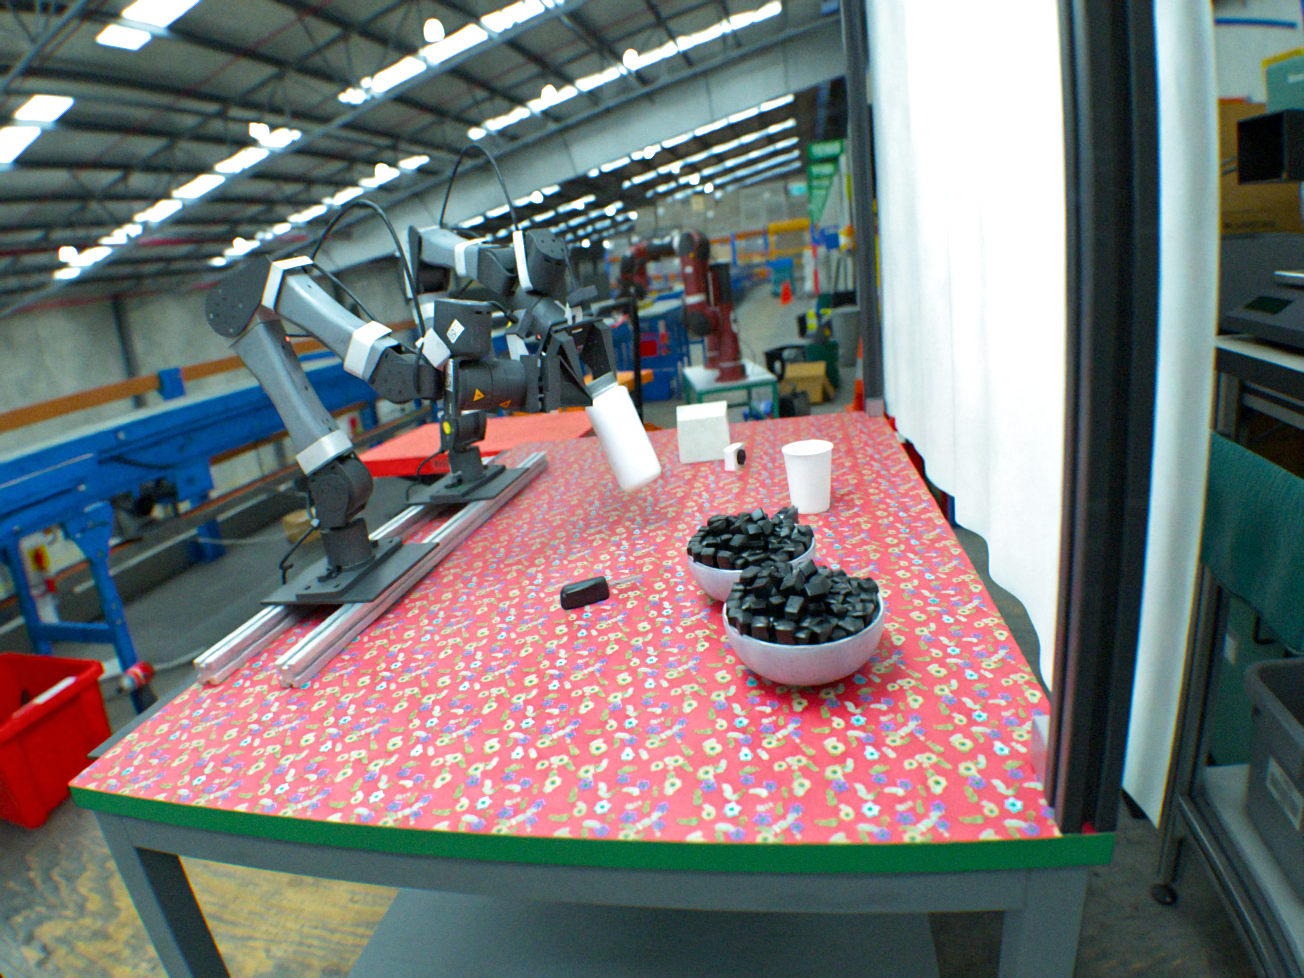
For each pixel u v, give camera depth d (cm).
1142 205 34.1
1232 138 142.6
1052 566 57.1
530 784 57.5
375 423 528.0
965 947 112.4
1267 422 155.7
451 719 68.1
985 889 47.6
